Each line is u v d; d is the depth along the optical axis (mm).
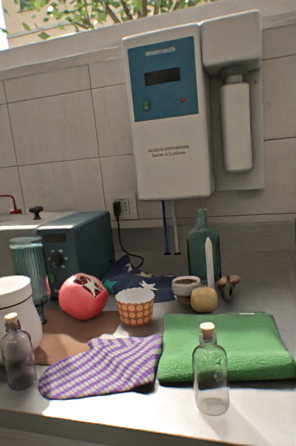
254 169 922
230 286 678
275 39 870
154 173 880
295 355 485
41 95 1084
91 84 1030
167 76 818
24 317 521
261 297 679
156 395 432
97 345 535
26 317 524
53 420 415
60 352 549
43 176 1144
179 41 794
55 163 1121
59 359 529
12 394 461
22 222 816
